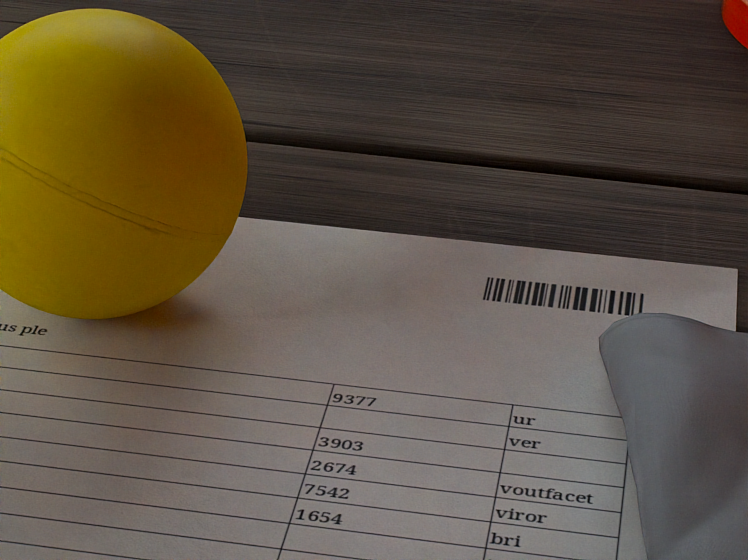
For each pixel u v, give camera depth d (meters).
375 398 0.397
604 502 0.370
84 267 0.386
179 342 0.412
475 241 0.448
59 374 0.402
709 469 0.358
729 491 0.353
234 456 0.381
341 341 0.414
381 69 0.519
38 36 0.390
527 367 0.407
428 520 0.365
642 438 0.367
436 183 0.469
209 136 0.391
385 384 0.401
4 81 0.385
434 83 0.513
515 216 0.457
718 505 0.350
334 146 0.489
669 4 0.555
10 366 0.405
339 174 0.472
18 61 0.386
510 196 0.465
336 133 0.490
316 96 0.506
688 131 0.493
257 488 0.373
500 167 0.483
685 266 0.440
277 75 0.516
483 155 0.483
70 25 0.391
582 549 0.359
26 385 0.399
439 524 0.365
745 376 0.385
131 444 0.383
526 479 0.376
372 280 0.433
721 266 0.440
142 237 0.385
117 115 0.379
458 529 0.363
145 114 0.381
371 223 0.454
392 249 0.444
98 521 0.364
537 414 0.393
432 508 0.368
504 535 0.362
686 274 0.437
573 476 0.377
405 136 0.489
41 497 0.370
